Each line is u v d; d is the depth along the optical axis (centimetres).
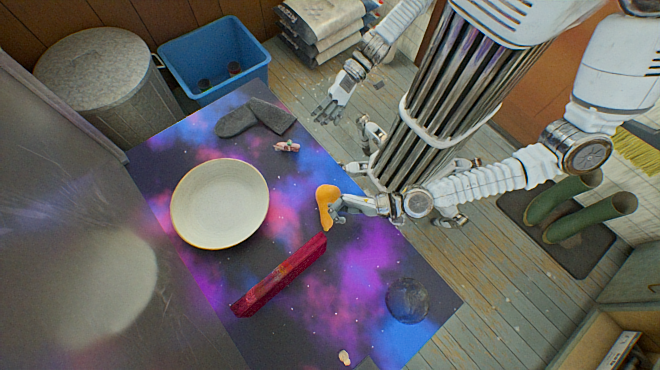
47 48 135.3
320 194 81.4
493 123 187.1
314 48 188.9
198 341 54.0
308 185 88.8
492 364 138.3
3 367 21.3
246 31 171.4
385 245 82.5
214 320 69.8
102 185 62.5
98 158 72.0
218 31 177.5
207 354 53.8
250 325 73.5
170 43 165.8
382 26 76.3
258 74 168.3
